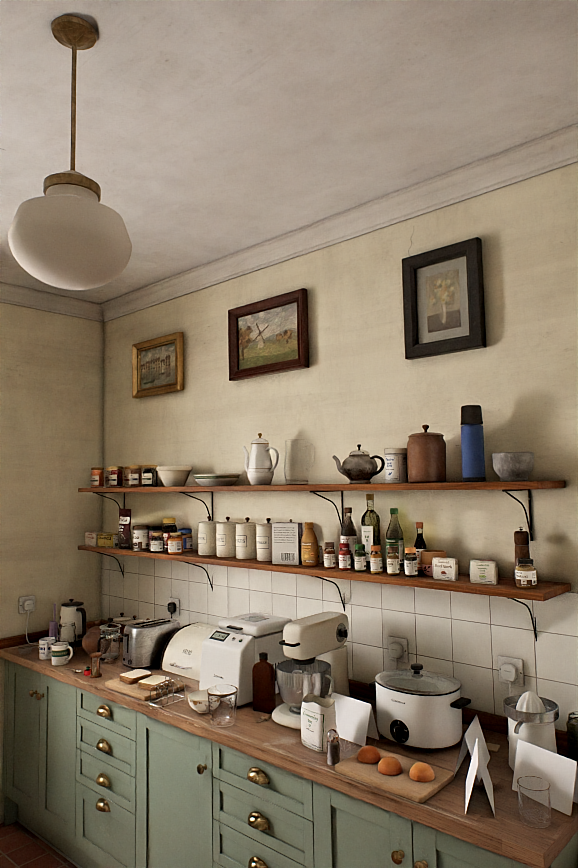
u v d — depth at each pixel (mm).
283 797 2031
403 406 2488
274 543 2650
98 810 2685
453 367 2351
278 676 2259
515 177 2215
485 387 2262
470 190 2324
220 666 2494
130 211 2606
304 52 1661
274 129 2021
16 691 3318
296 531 2617
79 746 2863
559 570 2057
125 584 3693
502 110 1940
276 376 2965
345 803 1868
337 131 2039
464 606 2265
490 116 1971
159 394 3560
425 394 2425
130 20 1535
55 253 1408
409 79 1782
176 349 3442
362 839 1831
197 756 2332
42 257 1417
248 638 2486
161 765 2471
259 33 1588
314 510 2767
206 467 3270
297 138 2076
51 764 3037
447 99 1879
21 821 3326
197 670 2768
